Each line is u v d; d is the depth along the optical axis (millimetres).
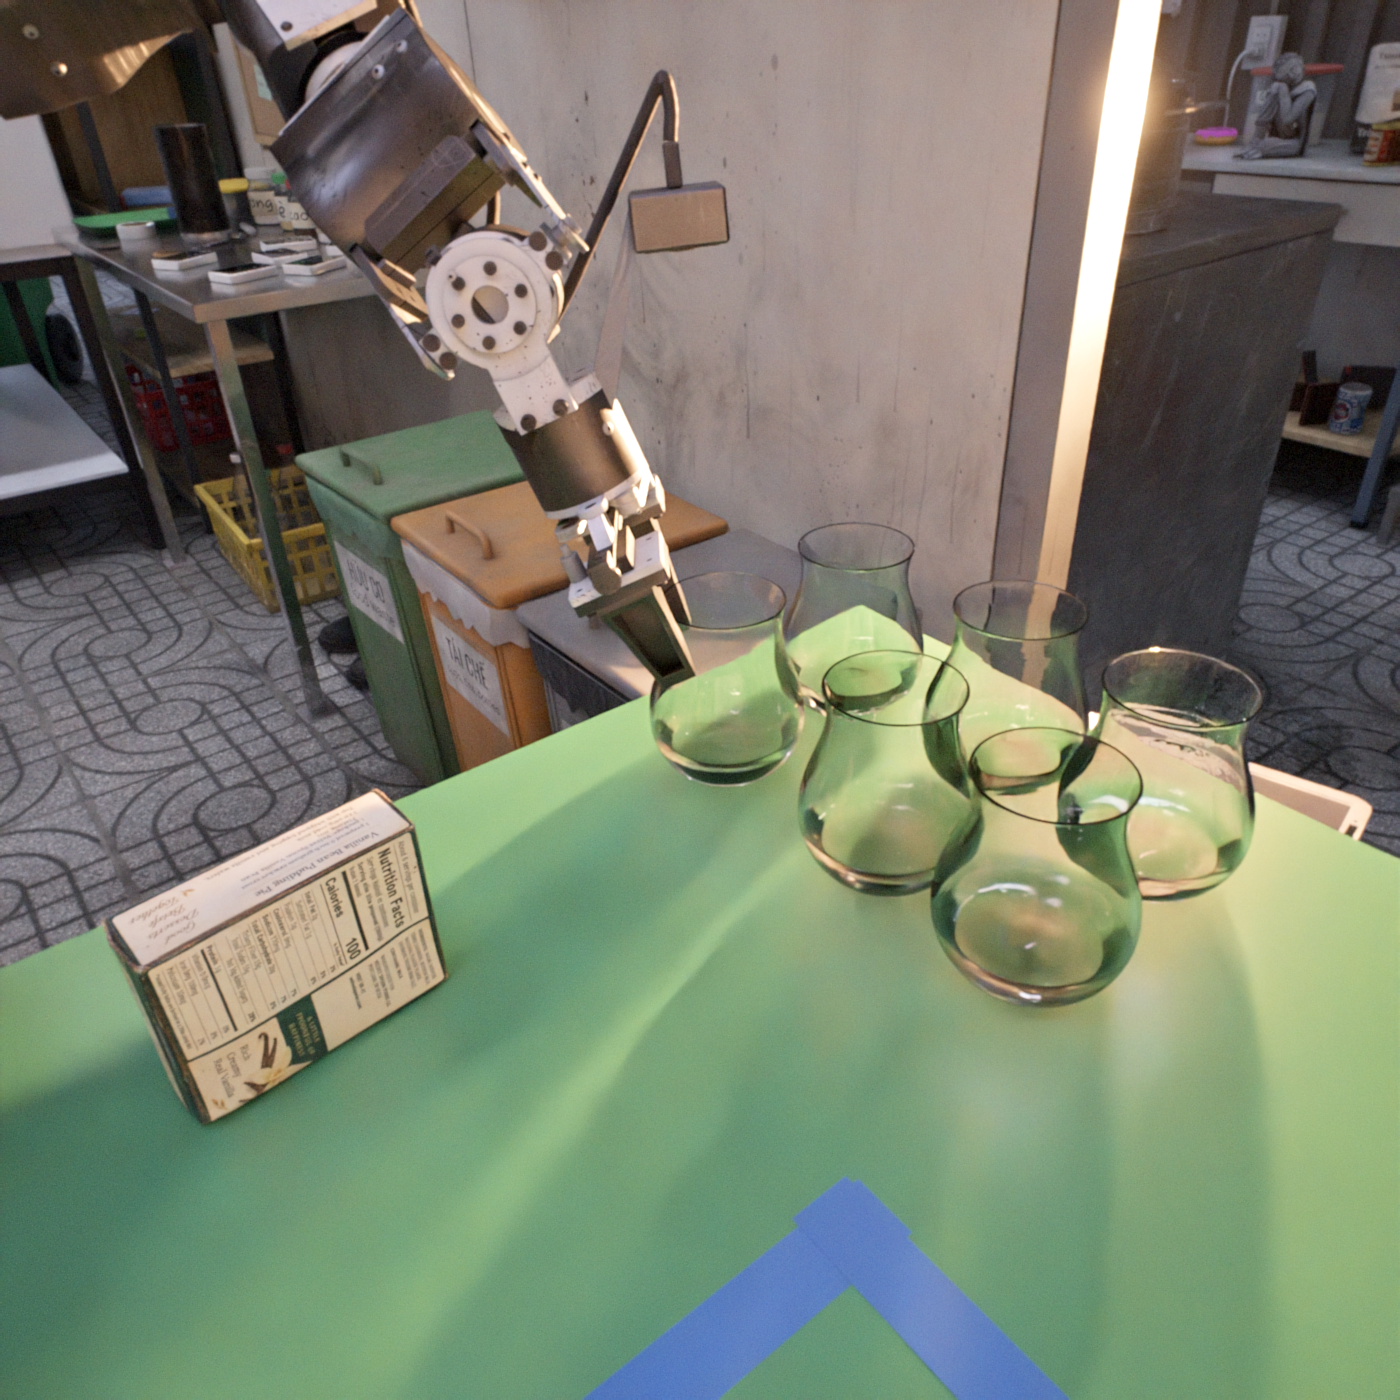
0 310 3834
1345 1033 450
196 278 1959
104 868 1850
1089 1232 381
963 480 1254
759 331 1442
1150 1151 407
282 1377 351
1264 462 1653
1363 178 2524
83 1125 433
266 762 2097
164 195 2738
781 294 1385
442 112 482
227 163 2722
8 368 3682
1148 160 1321
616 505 526
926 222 1172
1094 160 1004
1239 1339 351
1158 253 1284
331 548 1869
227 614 2630
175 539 2847
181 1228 395
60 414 3234
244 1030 419
